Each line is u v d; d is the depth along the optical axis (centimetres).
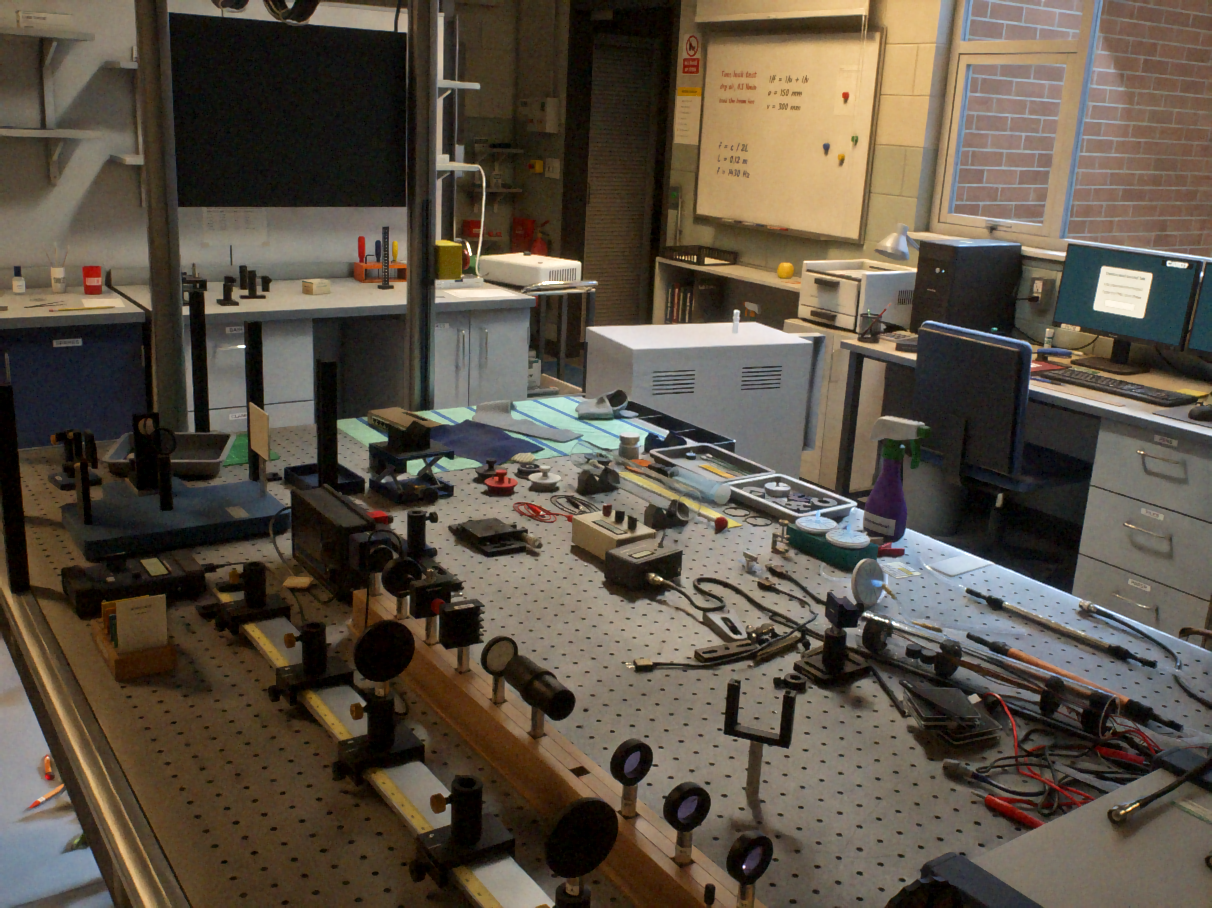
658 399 374.5
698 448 221.4
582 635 144.0
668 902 92.6
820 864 102.0
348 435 223.6
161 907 92.4
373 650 107.0
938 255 441.1
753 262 587.7
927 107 488.4
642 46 742.3
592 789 103.0
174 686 126.5
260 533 171.6
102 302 345.5
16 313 323.0
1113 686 138.0
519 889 92.6
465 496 192.5
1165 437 341.2
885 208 513.2
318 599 149.4
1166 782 98.5
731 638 143.0
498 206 770.5
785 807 110.2
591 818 81.6
